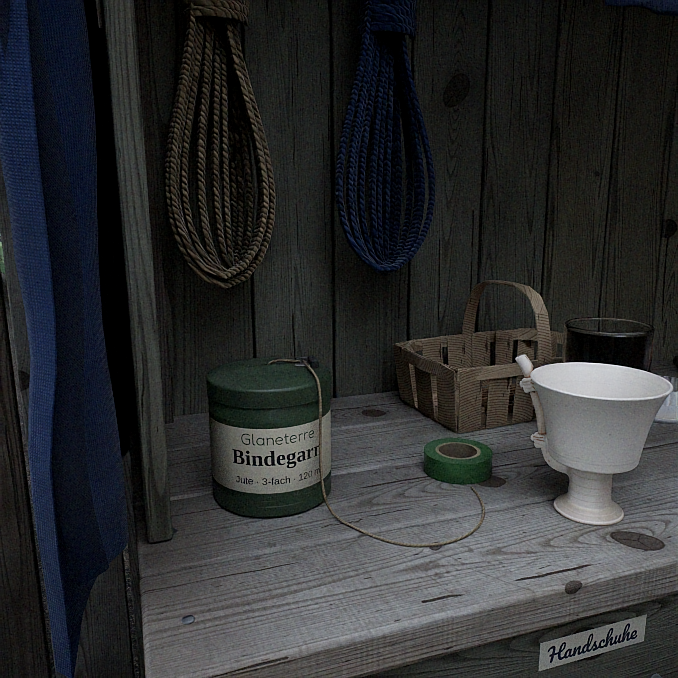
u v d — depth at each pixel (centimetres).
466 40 76.3
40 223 31.9
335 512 50.8
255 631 37.0
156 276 67.5
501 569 42.9
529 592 40.4
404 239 74.5
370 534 47.1
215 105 63.1
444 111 77.3
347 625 37.4
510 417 71.5
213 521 49.6
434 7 74.2
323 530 48.1
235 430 48.6
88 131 39.2
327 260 76.4
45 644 85.8
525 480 56.3
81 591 40.9
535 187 83.7
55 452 34.7
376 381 82.0
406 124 71.4
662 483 55.5
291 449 48.8
